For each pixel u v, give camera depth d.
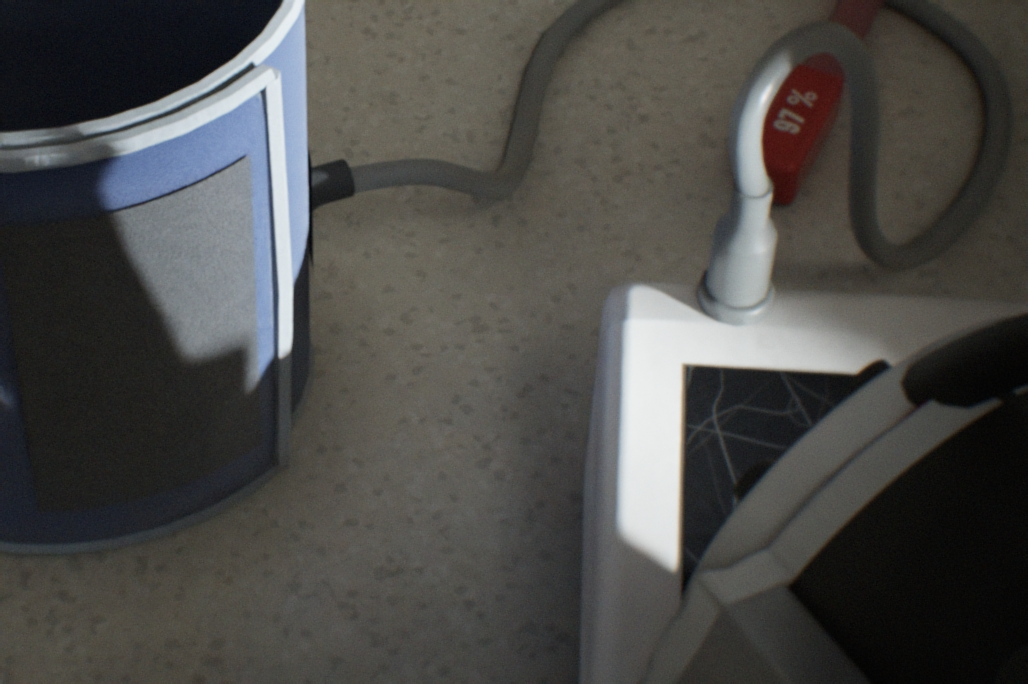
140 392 0.556
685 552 0.517
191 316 0.546
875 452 0.242
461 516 0.600
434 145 0.683
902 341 0.536
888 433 0.243
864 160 0.565
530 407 0.621
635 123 0.687
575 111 0.691
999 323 0.237
